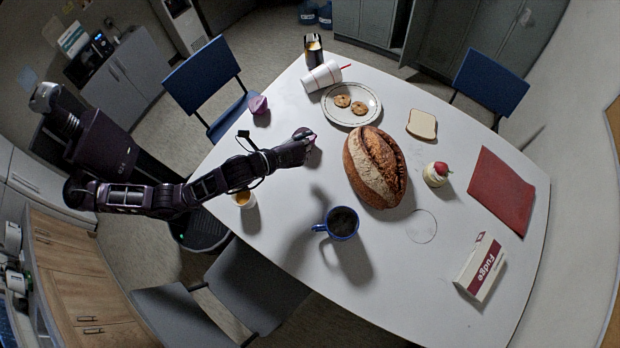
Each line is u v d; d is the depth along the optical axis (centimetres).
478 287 43.3
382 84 76.6
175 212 49.7
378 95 74.5
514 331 37.7
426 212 57.0
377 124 69.6
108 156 45.1
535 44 75.8
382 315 47.3
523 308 38.8
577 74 38.9
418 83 170.8
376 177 54.0
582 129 37.6
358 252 54.7
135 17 136.7
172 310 51.1
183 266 125.7
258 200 62.7
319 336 104.4
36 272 38.1
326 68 70.5
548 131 65.6
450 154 63.2
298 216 59.9
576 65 38.6
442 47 138.7
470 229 53.2
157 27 168.5
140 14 139.5
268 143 70.0
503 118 131.2
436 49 144.1
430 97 72.9
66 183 32.7
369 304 48.9
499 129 133.8
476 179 58.2
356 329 104.4
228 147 70.9
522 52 89.6
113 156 47.1
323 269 53.8
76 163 34.9
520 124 99.9
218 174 44.4
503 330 37.8
